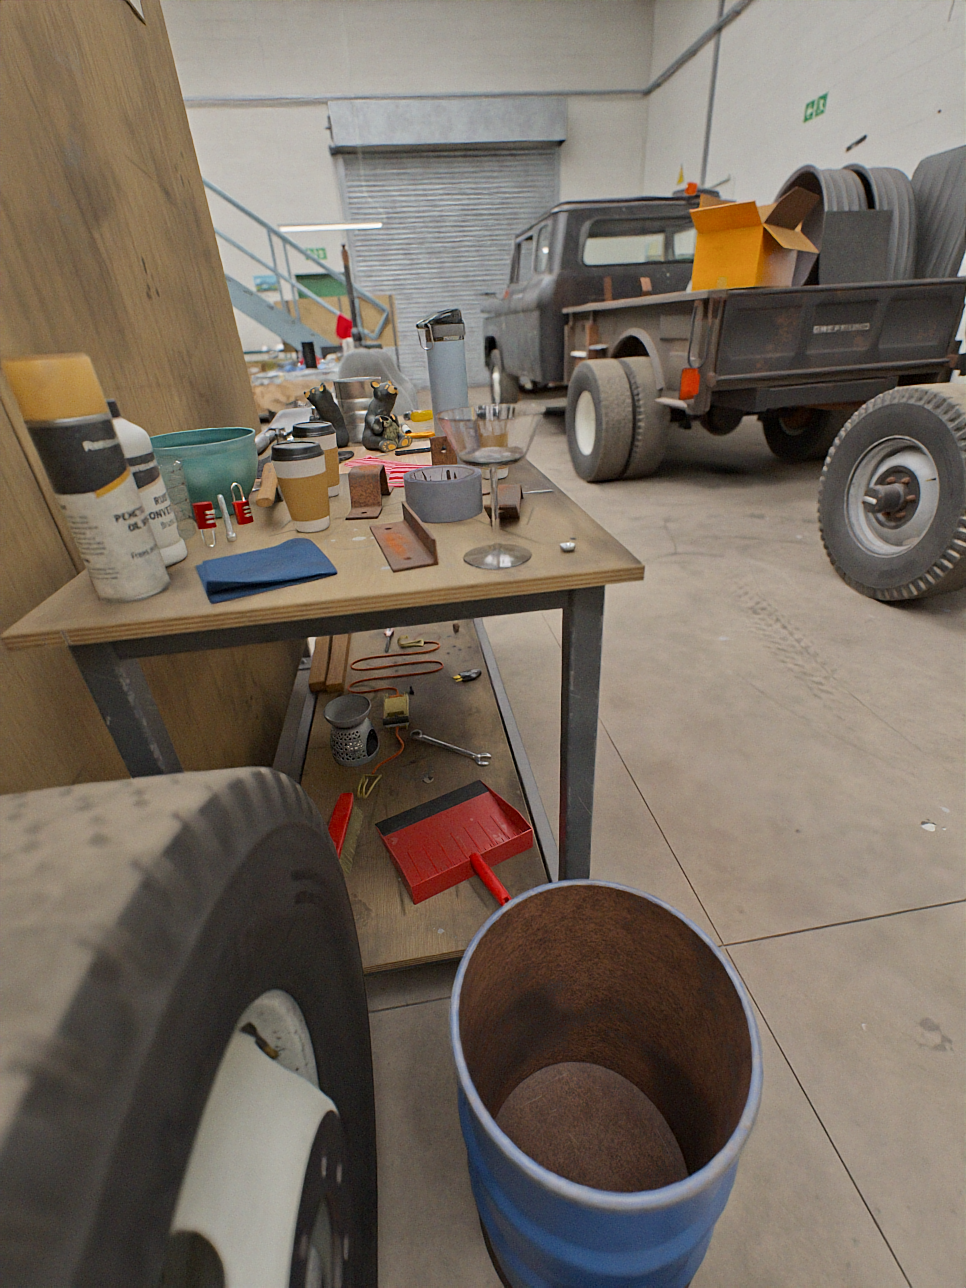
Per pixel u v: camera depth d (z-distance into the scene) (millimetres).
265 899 419
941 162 3036
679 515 3330
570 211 4599
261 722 1361
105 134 920
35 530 630
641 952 702
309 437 836
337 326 7320
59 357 472
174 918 304
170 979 282
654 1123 810
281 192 9471
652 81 9402
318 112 9065
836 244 2982
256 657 1385
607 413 3636
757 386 3075
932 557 1933
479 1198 646
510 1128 814
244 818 409
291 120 9063
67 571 679
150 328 1002
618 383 3653
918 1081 852
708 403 3065
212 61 8610
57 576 659
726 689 1766
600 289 4855
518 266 5825
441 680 1601
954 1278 679
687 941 633
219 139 9041
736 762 1477
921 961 1007
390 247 9996
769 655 1927
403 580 582
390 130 8913
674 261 4855
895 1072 864
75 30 862
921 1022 922
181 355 1134
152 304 1023
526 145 9665
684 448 5002
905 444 2072
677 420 4096
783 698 1709
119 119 980
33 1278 189
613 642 2061
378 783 1248
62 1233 199
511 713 1450
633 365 3732
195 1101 293
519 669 1933
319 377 4213
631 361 3770
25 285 666
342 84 8951
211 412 1274
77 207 805
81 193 821
